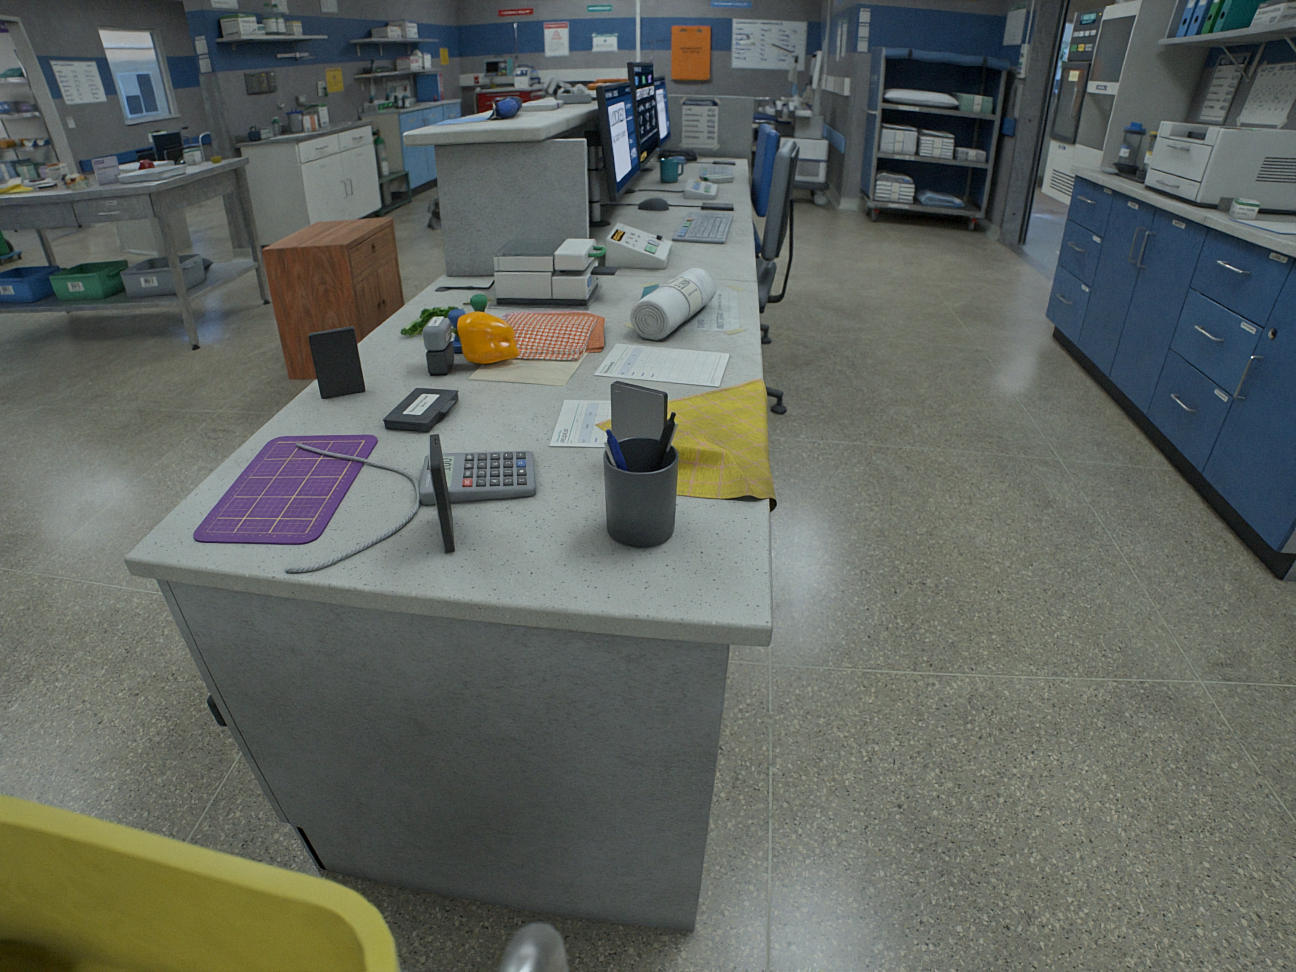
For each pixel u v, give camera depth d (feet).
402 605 2.504
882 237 17.619
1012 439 8.518
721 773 4.652
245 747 3.339
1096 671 5.247
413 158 22.231
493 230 5.516
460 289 5.450
